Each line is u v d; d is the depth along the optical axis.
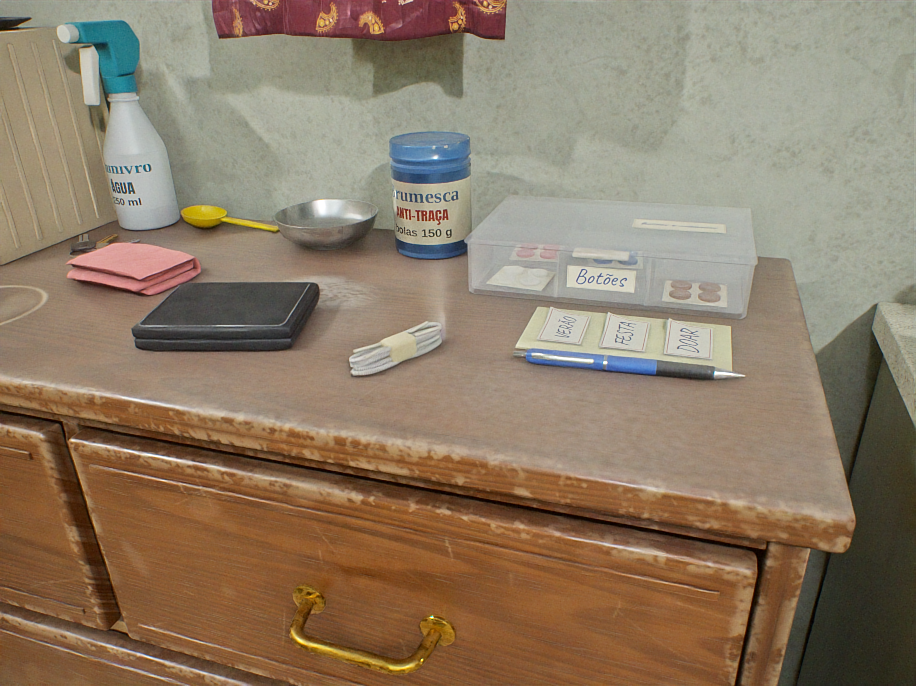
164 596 0.529
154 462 0.468
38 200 0.701
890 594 0.548
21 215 0.685
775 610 0.384
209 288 0.554
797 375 0.445
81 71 0.684
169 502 0.481
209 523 0.477
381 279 0.613
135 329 0.493
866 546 0.625
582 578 0.398
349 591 0.463
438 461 0.386
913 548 0.511
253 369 0.472
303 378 0.459
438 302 0.565
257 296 0.537
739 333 0.500
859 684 0.598
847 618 0.656
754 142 0.623
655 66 0.622
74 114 0.728
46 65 0.693
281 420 0.415
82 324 0.545
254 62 0.735
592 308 0.546
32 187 0.693
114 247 0.645
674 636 0.395
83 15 0.774
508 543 0.403
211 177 0.811
